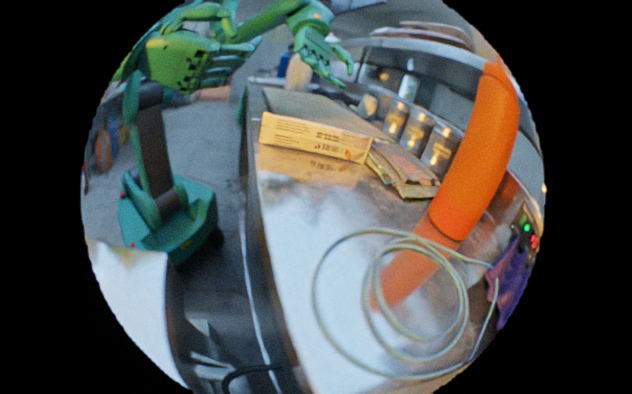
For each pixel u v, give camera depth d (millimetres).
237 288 868
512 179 218
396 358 75
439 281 132
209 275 872
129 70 87
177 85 150
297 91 731
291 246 136
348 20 3160
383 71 4269
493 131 117
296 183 202
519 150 1654
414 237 167
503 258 118
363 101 563
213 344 197
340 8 1798
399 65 769
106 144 972
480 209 154
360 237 159
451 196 176
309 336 85
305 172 224
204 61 131
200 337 149
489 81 100
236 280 904
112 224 775
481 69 218
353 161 284
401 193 231
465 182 158
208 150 1899
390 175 248
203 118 2711
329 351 79
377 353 79
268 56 3395
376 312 104
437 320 99
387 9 2207
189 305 689
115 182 1075
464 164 158
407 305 110
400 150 328
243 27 370
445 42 358
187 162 1632
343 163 269
